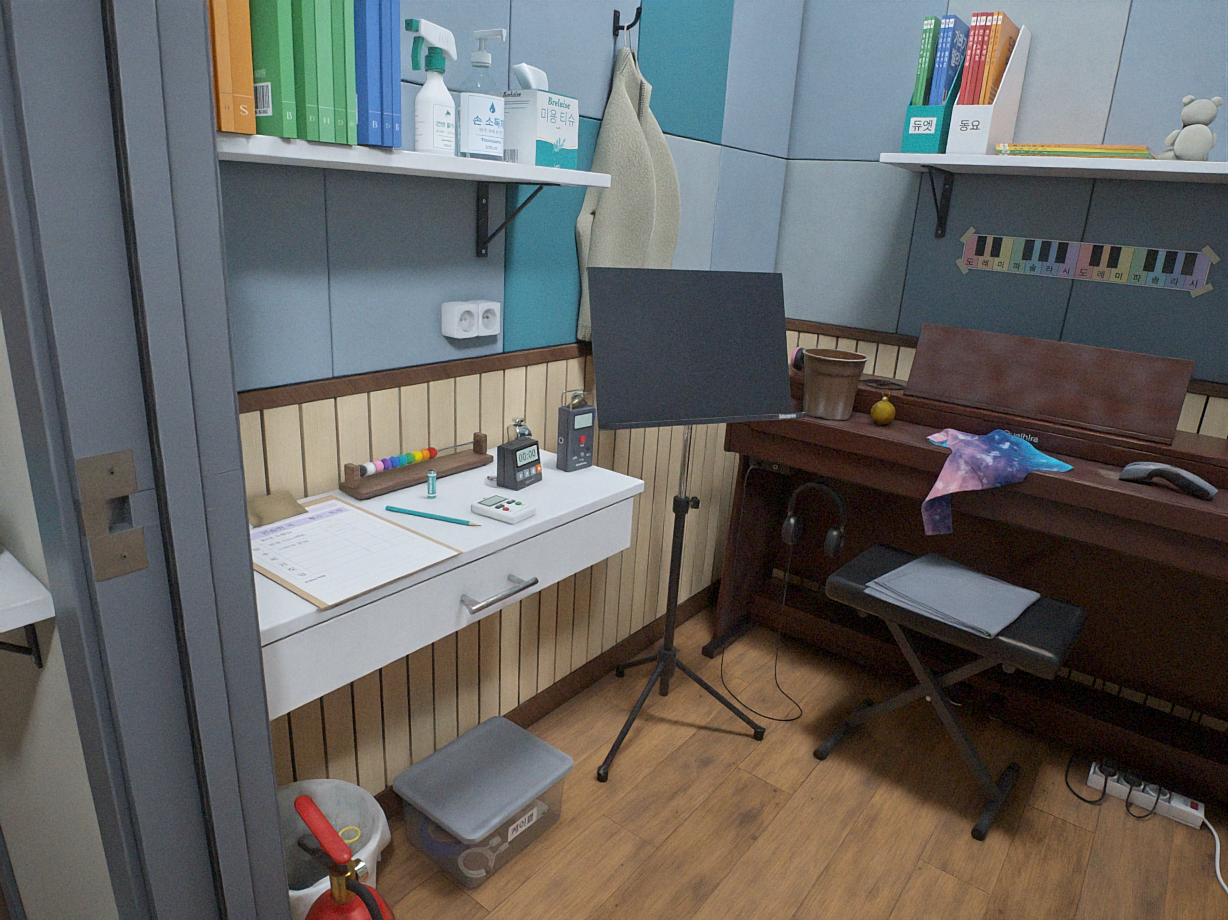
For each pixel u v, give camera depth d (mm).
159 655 629
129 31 498
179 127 548
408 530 1167
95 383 544
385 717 1538
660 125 1792
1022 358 1853
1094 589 1960
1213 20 1651
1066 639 1546
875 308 2255
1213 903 1503
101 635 593
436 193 1344
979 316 2086
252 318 1135
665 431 2122
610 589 2090
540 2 1423
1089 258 1897
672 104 1809
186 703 654
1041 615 1634
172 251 554
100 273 530
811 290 2363
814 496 2392
